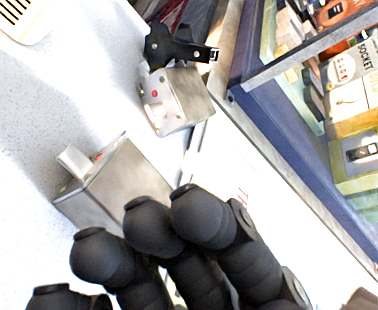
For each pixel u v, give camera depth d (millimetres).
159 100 230
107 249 85
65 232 160
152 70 264
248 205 295
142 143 224
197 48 242
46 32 176
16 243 142
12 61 171
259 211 307
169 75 227
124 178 162
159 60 256
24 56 177
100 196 147
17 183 151
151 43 253
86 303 88
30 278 141
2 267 135
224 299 98
